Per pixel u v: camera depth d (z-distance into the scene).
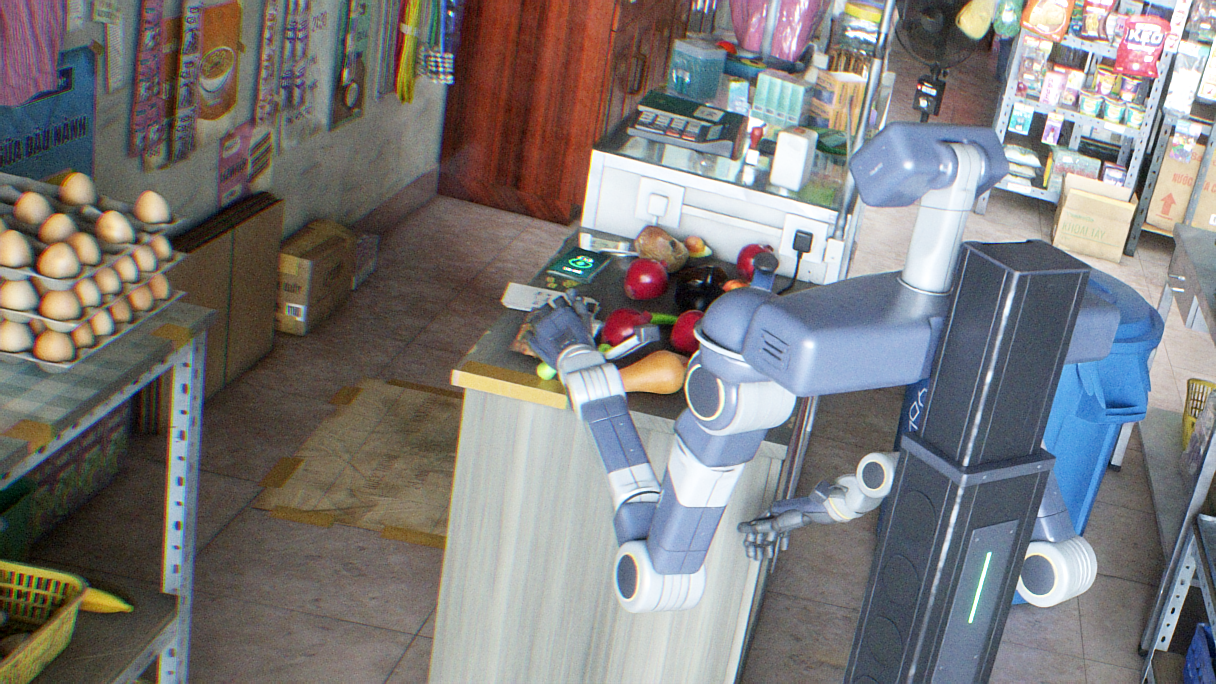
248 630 2.885
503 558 2.468
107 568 2.935
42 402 1.895
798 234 3.049
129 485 3.201
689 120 3.325
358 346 4.060
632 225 3.064
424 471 3.570
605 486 2.427
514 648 2.535
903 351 1.778
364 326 4.177
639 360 2.549
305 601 3.012
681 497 1.879
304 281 3.963
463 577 2.478
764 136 4.445
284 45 3.745
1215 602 3.124
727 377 1.769
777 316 1.698
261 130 3.719
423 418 3.796
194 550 3.062
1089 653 3.669
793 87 3.474
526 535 2.454
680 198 3.031
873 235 6.193
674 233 3.075
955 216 1.861
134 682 2.647
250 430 3.530
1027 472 1.895
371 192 4.612
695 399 1.809
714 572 2.498
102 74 2.943
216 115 3.457
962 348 1.804
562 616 2.516
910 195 1.856
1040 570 2.114
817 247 3.086
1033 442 1.906
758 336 1.714
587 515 2.445
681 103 3.406
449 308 4.434
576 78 5.117
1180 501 4.057
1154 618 3.684
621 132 3.156
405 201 4.935
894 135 1.796
